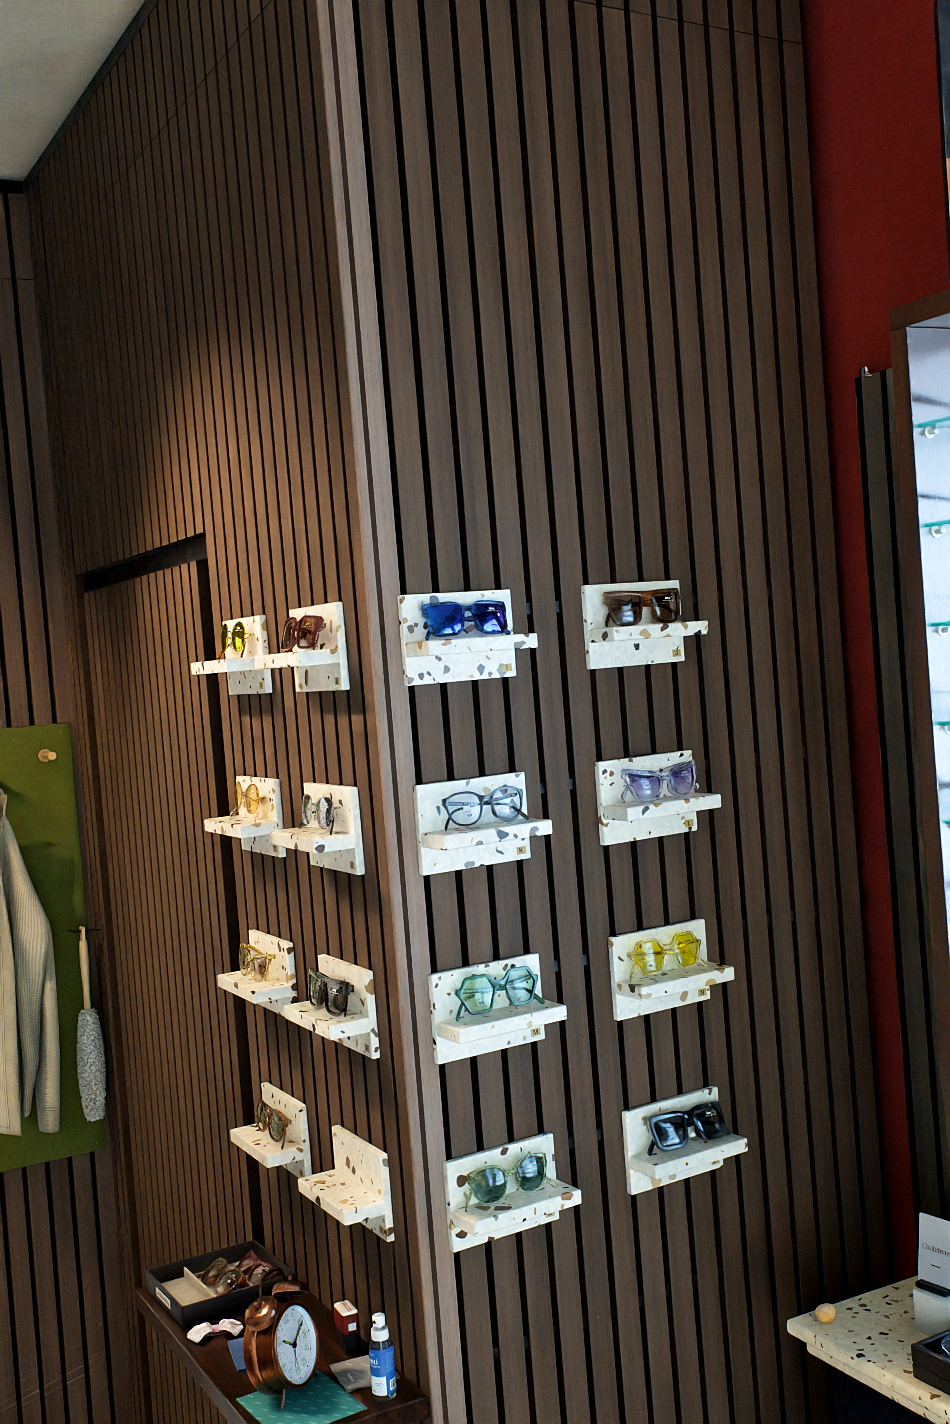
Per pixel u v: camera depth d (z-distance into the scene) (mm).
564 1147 2198
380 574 2049
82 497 3305
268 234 2247
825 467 2487
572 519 2219
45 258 3407
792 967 2435
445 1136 2111
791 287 2451
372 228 2066
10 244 3510
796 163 2459
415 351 2099
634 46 2289
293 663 2102
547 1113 2183
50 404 3479
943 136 1888
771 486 2424
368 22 2052
